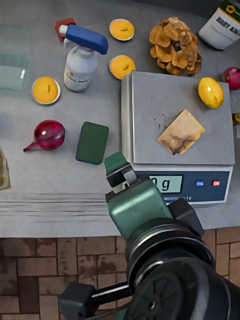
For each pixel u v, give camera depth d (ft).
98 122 2.460
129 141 2.240
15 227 2.182
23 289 4.787
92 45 1.777
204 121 2.356
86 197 2.355
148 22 2.720
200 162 2.297
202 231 0.870
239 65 2.942
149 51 2.675
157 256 0.612
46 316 4.815
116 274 5.249
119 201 0.823
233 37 2.597
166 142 2.221
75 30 1.709
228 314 0.422
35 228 2.221
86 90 2.470
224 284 0.477
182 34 2.338
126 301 5.218
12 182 2.222
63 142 2.365
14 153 2.254
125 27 2.558
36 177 2.275
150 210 0.807
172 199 2.376
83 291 0.693
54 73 2.417
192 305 0.415
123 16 2.659
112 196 0.894
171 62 2.503
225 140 2.386
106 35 2.586
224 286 0.462
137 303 0.533
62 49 2.462
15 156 2.253
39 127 2.129
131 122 2.261
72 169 2.356
